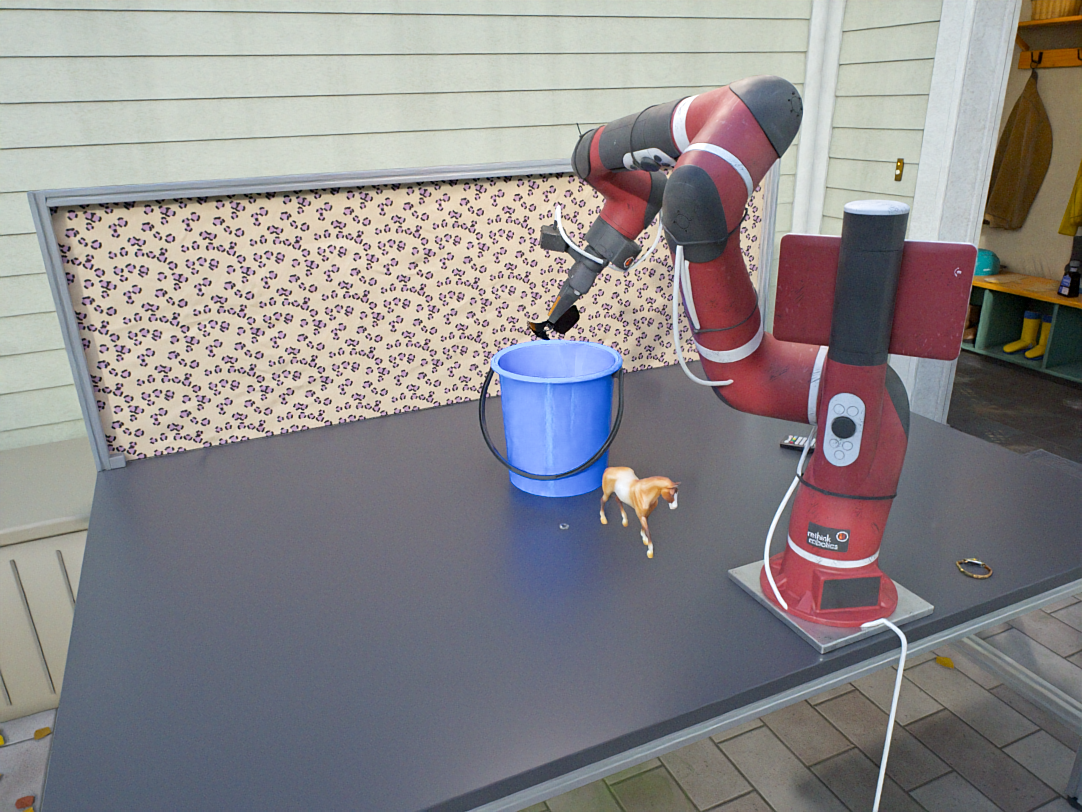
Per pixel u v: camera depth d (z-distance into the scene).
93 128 2.215
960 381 4.243
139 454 1.857
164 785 0.963
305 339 1.926
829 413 1.148
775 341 1.250
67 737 1.041
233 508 1.622
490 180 1.984
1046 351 4.134
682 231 1.010
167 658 1.185
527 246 2.083
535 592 1.318
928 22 2.667
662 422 1.986
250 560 1.435
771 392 1.238
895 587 1.262
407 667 1.152
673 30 2.817
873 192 2.998
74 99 2.174
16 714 2.064
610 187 1.390
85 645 1.219
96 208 1.659
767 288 2.418
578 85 2.738
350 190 1.855
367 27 2.414
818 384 1.198
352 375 2.004
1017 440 3.520
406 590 1.333
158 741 1.030
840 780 1.815
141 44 2.196
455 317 2.066
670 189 0.990
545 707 1.069
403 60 2.488
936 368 2.986
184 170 2.339
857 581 1.193
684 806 1.760
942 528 1.474
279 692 1.110
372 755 0.998
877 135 2.935
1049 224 4.379
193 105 2.297
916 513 1.528
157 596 1.337
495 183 1.992
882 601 1.217
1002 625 2.319
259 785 0.959
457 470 1.760
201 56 2.266
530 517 1.554
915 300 1.089
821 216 3.251
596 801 1.779
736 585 1.321
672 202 0.993
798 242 1.144
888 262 1.051
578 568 1.382
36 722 2.057
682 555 1.411
